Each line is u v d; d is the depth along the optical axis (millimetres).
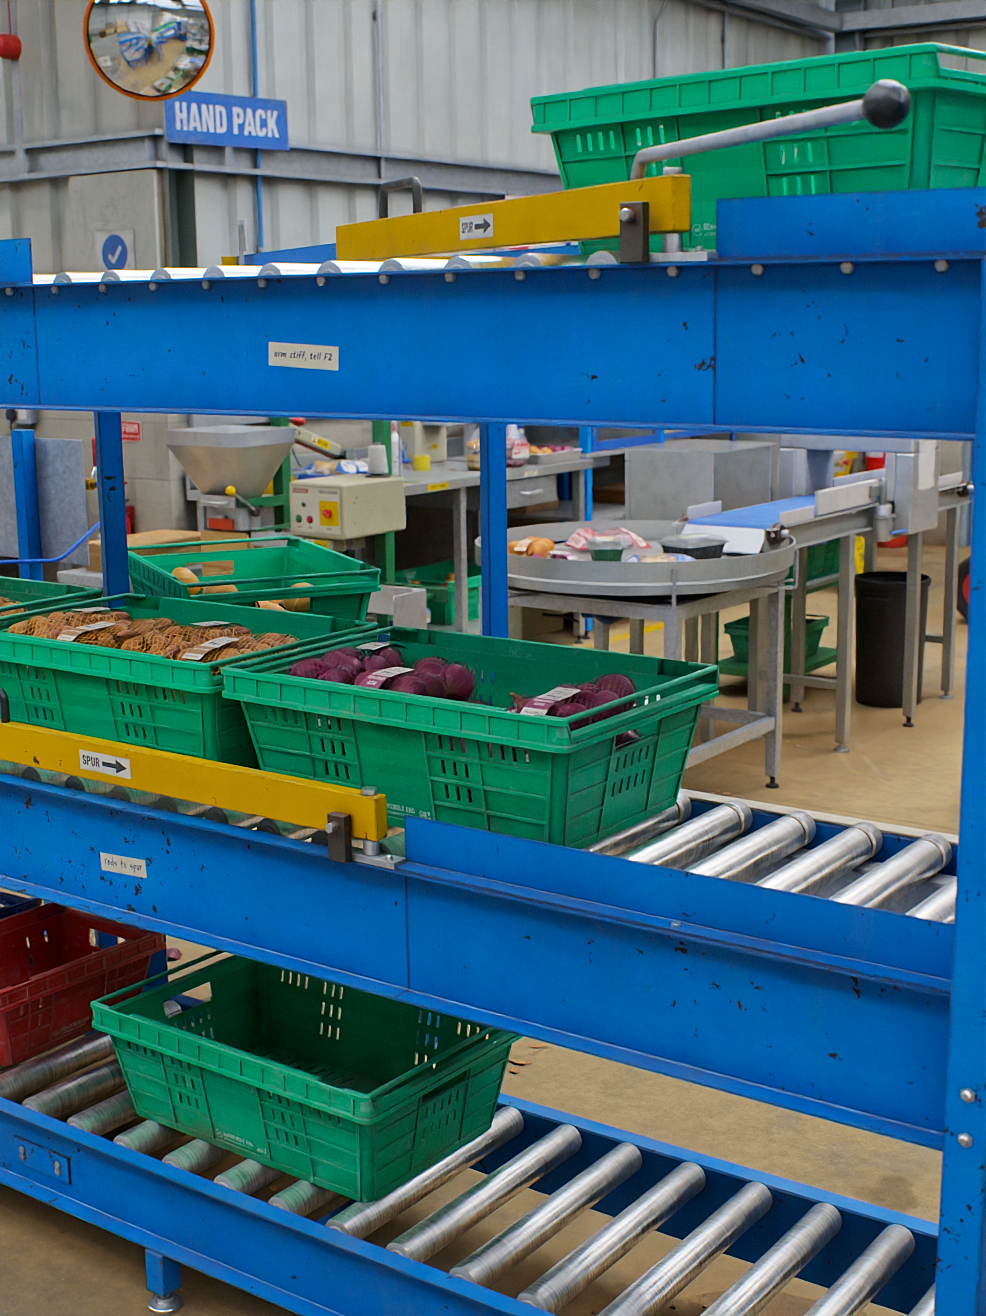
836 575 7000
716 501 5792
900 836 2340
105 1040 3109
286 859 2379
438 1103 2589
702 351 1871
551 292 1971
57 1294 2718
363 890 2304
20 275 2496
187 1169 2656
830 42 11121
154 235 6534
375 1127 2458
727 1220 2454
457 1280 2318
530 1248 2430
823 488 6464
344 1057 2937
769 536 5416
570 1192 2537
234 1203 2527
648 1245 2850
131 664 2564
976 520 1637
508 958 2177
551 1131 2734
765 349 1826
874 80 1769
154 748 2616
